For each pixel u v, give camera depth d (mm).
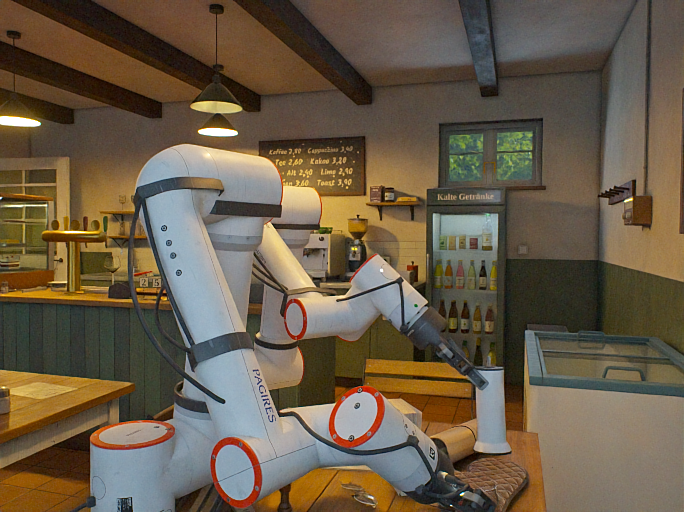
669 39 2666
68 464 3243
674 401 1773
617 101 4036
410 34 4003
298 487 1246
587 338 2728
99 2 3491
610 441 1831
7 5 3546
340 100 5503
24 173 5843
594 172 4848
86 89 5029
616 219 4004
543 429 1891
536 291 5007
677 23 2535
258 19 3326
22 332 3579
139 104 5736
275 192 907
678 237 2469
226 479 661
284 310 1120
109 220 6331
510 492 1184
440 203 4622
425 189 5279
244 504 645
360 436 667
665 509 1788
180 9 3590
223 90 3488
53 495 2854
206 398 691
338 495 1209
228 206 828
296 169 5634
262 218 898
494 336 4588
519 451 1467
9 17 3741
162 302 3254
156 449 796
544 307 4991
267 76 5072
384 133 5382
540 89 4961
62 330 3485
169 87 5468
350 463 710
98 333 3406
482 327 5007
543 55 4440
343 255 5434
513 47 4260
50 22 3824
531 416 1909
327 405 752
